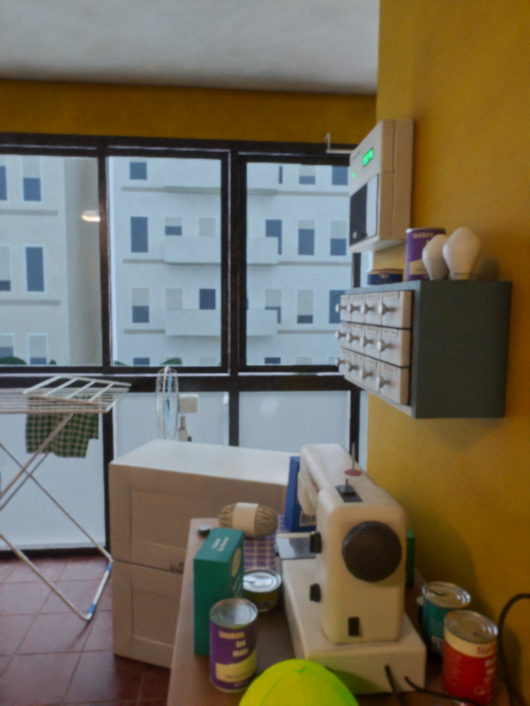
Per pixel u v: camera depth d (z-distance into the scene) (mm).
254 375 2647
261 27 1952
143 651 1858
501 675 863
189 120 2505
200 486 1720
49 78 2405
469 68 969
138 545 1823
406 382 856
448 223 1059
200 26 1947
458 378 837
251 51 2137
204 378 2625
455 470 1029
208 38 2035
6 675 1793
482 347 835
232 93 2511
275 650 845
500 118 864
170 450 1993
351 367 1110
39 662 1859
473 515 957
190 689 759
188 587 1032
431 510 1145
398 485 1354
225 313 2624
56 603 2226
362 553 700
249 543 1219
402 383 856
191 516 1749
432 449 1139
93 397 2092
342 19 1893
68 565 2550
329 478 862
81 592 2312
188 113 2502
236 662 747
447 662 747
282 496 1630
